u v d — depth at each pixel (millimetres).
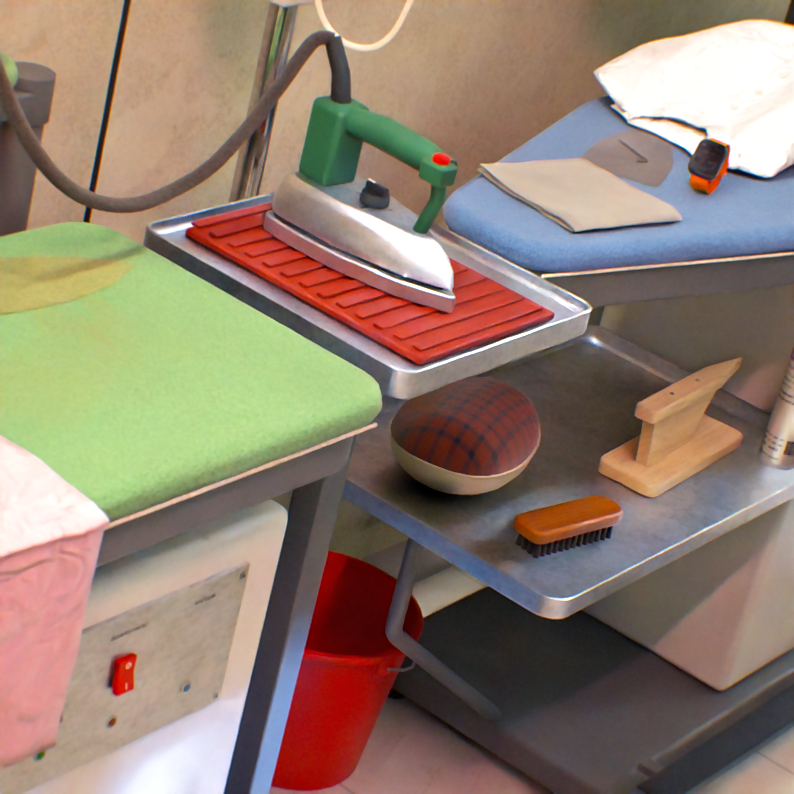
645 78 3036
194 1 2632
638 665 3476
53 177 2136
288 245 2441
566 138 2897
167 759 2286
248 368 2142
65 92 2533
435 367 2264
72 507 1847
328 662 3002
